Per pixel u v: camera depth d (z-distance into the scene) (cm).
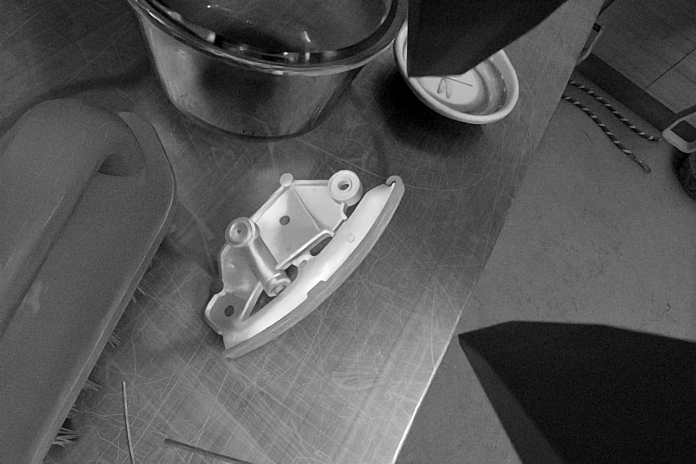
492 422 119.1
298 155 26.2
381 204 20.3
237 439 19.1
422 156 29.3
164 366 19.4
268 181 24.9
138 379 18.9
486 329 6.8
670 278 164.4
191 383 19.5
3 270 11.8
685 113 159.1
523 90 35.6
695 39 172.0
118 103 24.0
